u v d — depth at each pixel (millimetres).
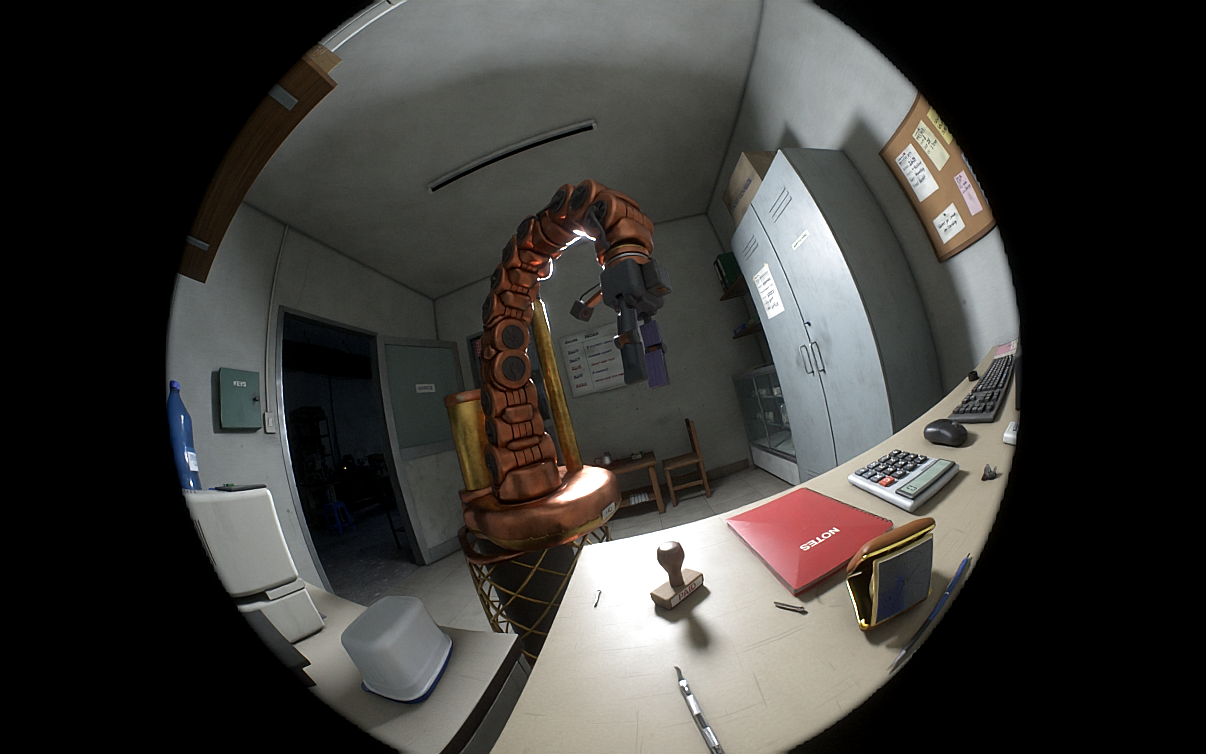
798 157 858
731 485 2281
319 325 1594
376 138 1053
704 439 2650
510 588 680
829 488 356
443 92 972
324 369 4876
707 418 2666
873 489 265
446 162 1481
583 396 2857
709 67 1078
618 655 189
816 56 527
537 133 1490
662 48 953
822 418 1213
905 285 740
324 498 3354
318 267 1556
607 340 2862
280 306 1188
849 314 867
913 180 499
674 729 87
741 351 2680
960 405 255
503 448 600
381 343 2155
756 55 897
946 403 337
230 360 762
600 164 1914
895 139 465
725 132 1681
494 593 1410
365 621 176
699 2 575
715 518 429
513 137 1469
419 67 749
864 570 149
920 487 187
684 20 732
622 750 74
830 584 173
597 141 1674
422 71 782
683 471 2646
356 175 1223
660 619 230
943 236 466
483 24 634
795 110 963
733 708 91
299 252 1351
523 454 613
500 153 1539
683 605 242
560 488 620
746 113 1388
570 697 140
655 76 1167
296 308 1337
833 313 968
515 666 230
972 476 122
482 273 3040
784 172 927
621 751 73
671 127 1619
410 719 90
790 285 1237
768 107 1152
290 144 674
